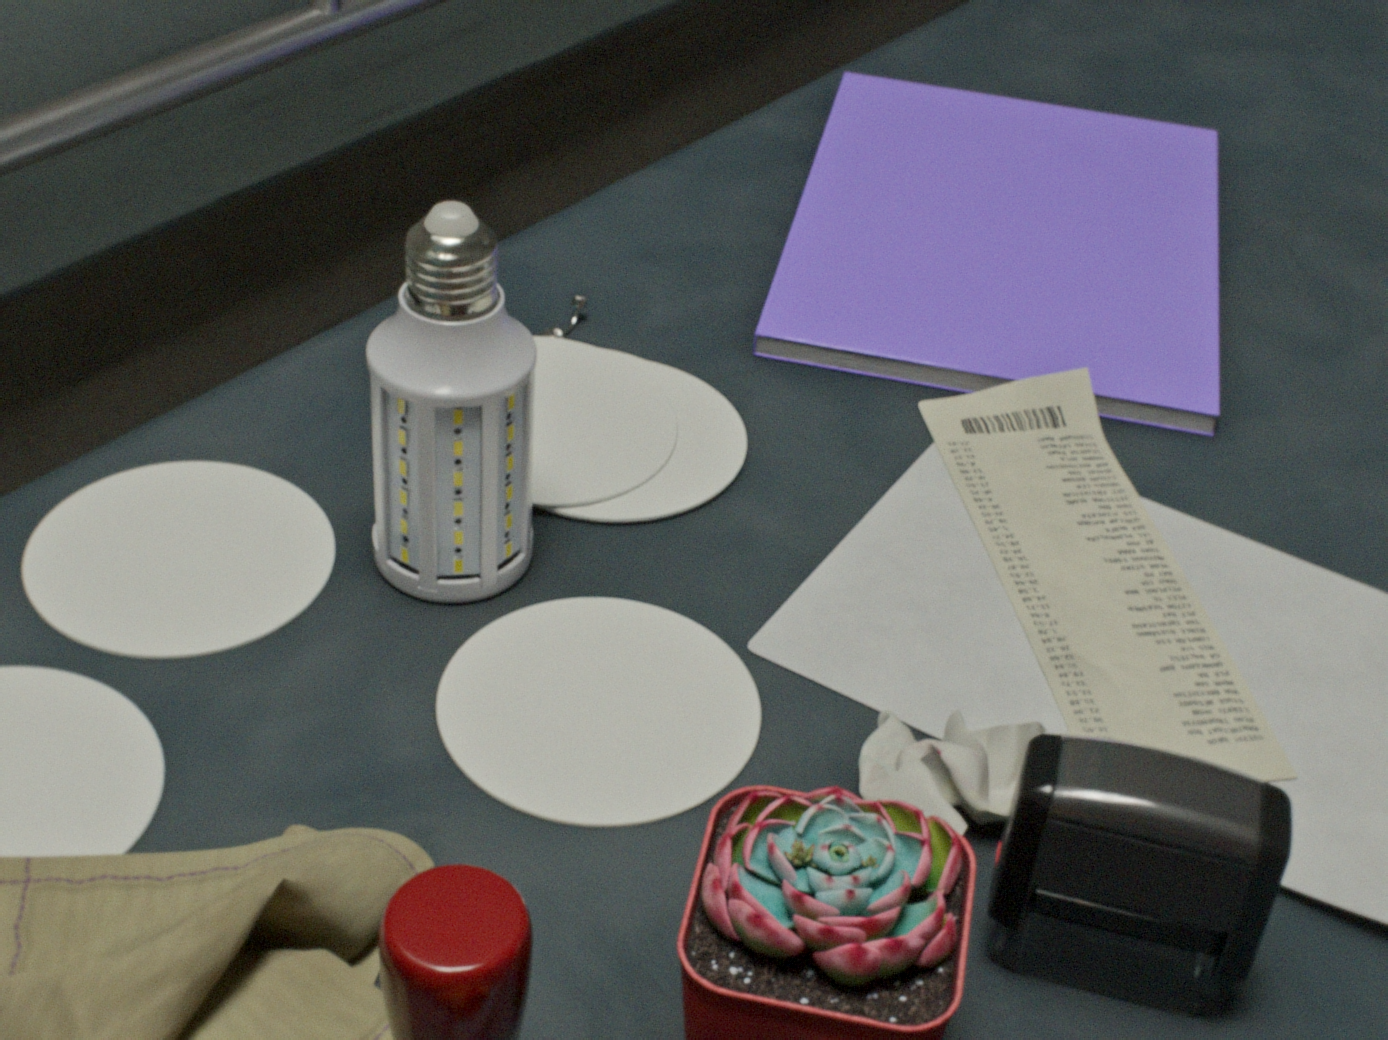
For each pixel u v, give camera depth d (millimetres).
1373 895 537
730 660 596
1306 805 567
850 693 590
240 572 611
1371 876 545
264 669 581
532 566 626
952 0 1339
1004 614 624
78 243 802
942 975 436
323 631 595
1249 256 815
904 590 630
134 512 630
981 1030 497
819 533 650
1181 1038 500
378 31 884
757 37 1171
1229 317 776
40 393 853
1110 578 641
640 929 514
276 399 687
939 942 434
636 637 601
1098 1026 501
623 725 571
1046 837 477
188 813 535
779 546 643
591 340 731
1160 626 624
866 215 798
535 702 576
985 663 605
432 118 975
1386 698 606
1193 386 717
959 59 944
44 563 608
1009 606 627
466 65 941
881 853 449
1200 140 873
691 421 689
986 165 839
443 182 1003
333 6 749
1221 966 487
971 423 704
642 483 658
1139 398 708
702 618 613
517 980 395
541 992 496
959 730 559
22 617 591
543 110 1042
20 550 614
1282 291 795
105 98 683
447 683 579
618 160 1115
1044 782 475
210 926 452
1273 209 849
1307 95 941
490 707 573
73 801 533
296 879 471
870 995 434
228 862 518
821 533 650
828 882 436
